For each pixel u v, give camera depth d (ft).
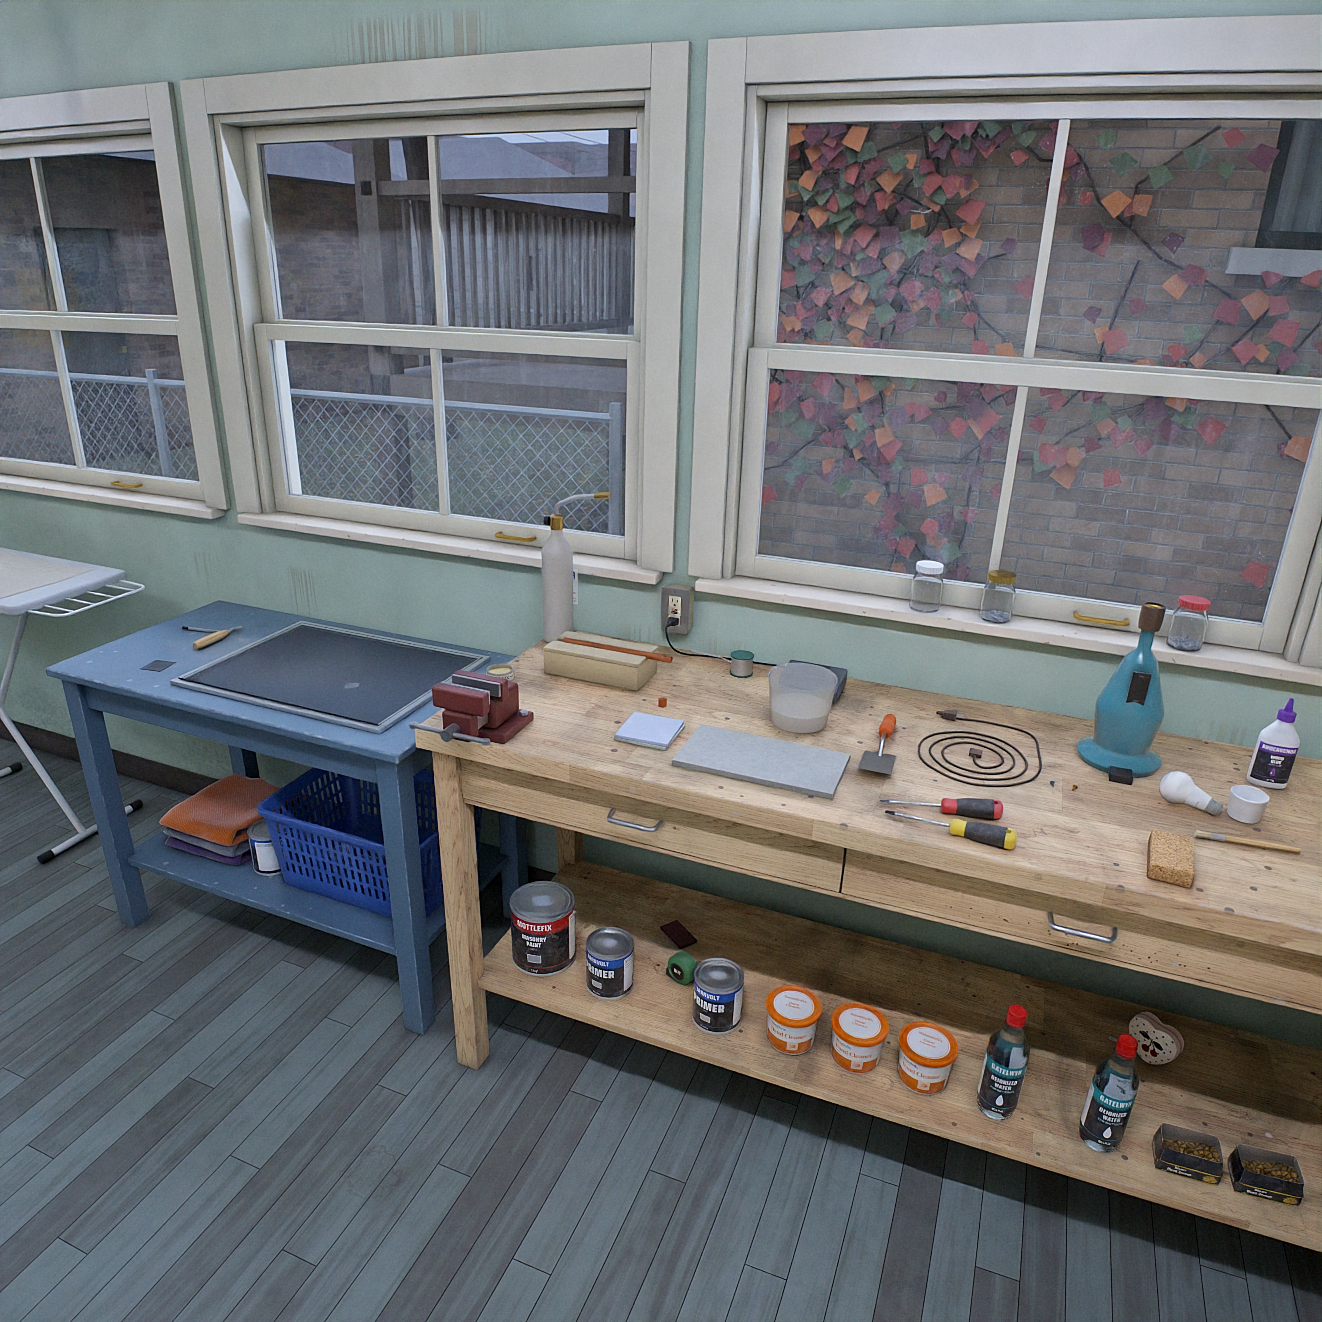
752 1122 6.808
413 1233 5.937
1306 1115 5.913
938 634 6.802
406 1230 5.955
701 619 7.488
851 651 7.102
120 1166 6.297
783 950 7.347
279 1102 6.851
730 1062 6.289
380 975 8.134
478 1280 5.665
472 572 8.171
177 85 7.583
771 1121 6.819
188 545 9.384
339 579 8.777
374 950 8.430
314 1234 5.904
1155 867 4.677
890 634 6.939
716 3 5.894
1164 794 5.372
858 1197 6.253
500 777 6.116
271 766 10.073
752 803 5.316
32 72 8.091
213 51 7.350
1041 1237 5.992
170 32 7.435
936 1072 5.958
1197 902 4.538
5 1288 5.477
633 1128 6.738
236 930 8.621
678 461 7.093
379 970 8.191
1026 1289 5.669
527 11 6.346
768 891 8.170
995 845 4.935
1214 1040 6.519
